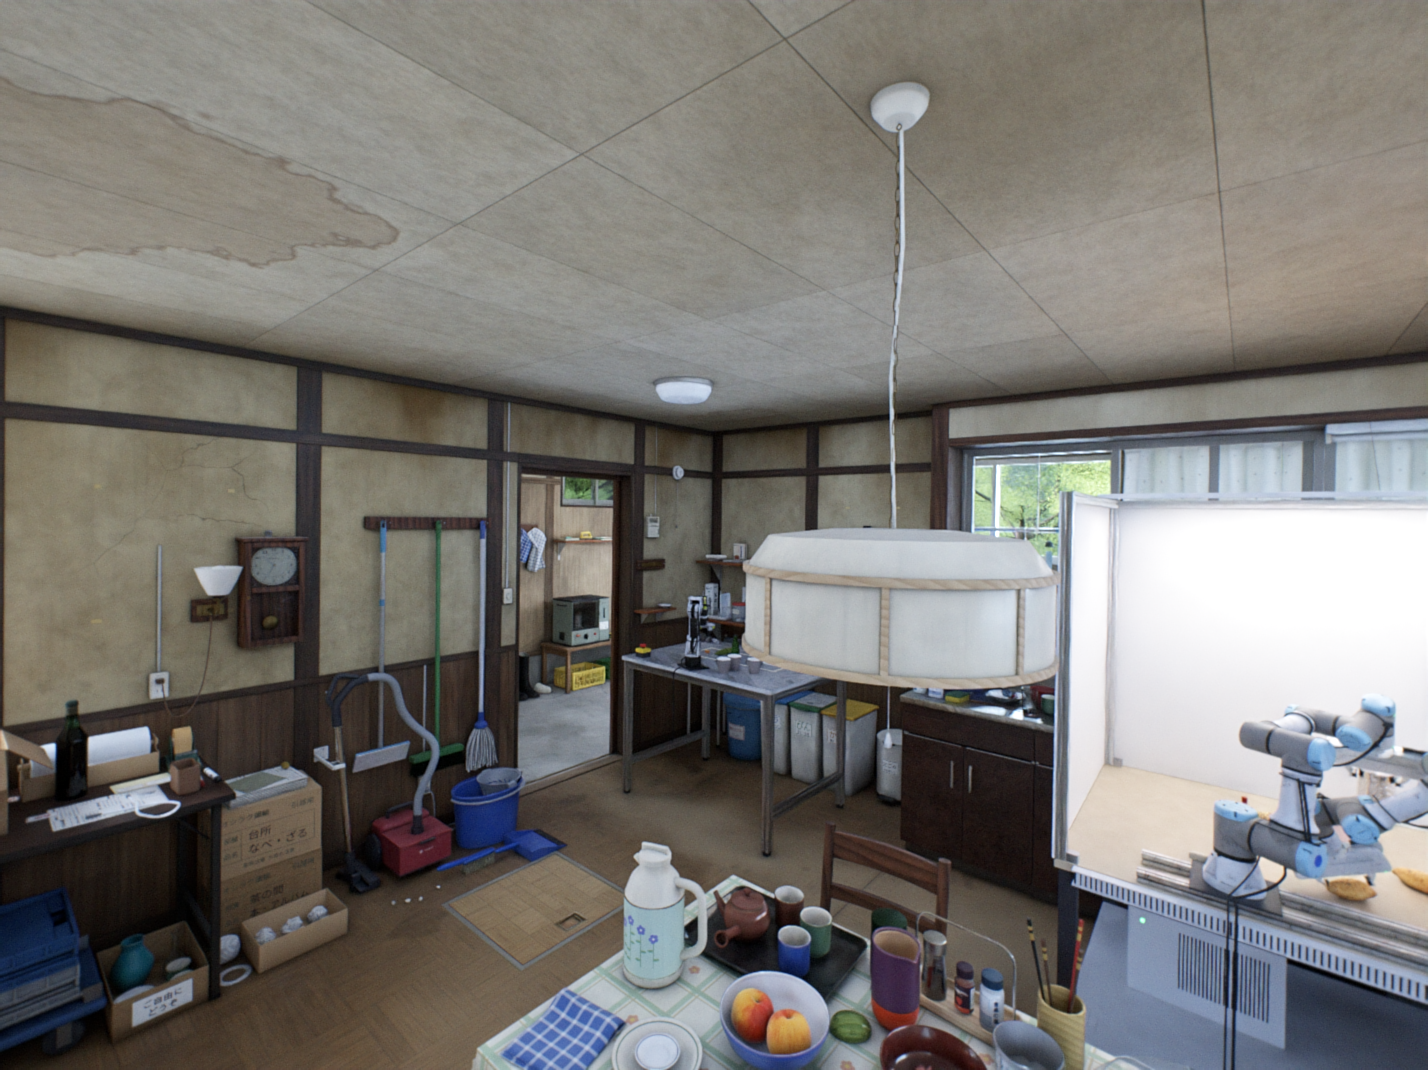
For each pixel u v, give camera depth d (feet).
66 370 7.917
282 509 9.713
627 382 11.184
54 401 7.842
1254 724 5.411
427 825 10.506
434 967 8.086
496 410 12.418
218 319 7.858
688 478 16.729
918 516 13.721
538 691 20.584
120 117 3.829
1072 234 5.185
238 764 9.345
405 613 11.162
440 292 6.776
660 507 15.952
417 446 11.246
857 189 4.531
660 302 6.984
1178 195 4.545
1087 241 5.309
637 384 11.341
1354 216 4.812
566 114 3.734
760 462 16.432
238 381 9.263
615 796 13.099
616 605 15.447
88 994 6.785
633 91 3.523
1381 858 5.308
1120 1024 6.356
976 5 2.900
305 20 3.050
